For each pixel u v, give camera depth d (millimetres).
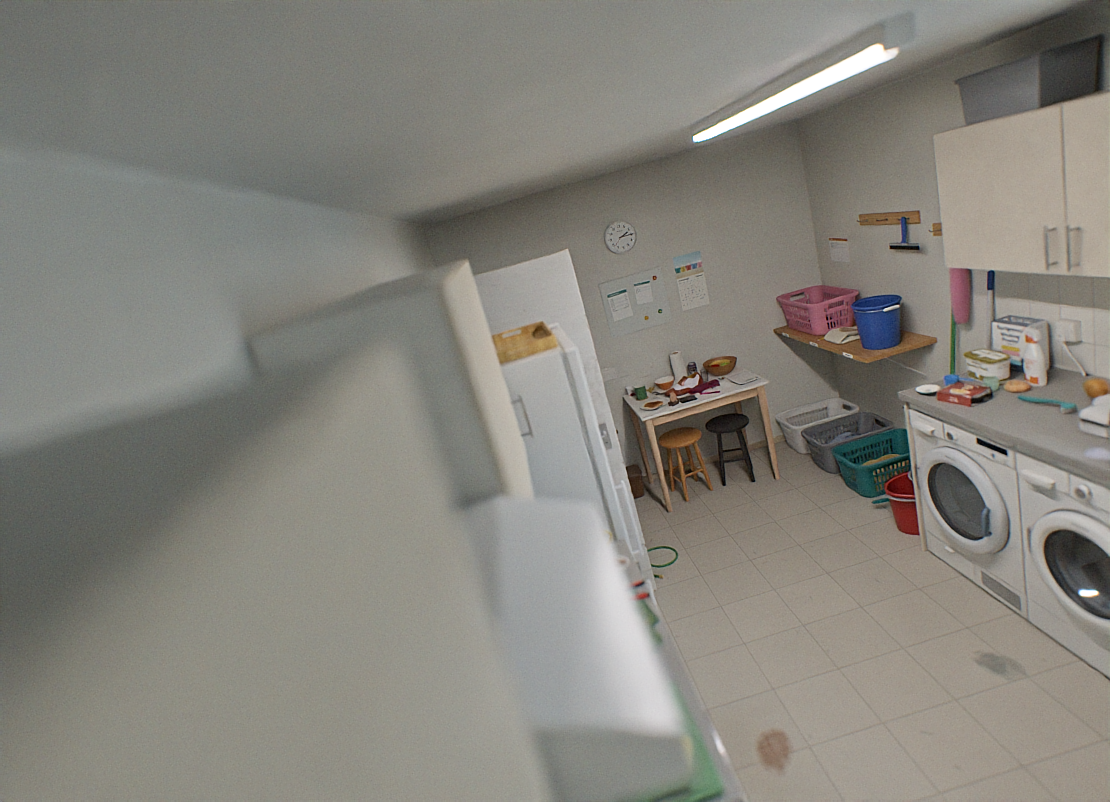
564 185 4146
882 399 4163
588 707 576
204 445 233
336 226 1732
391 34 563
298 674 171
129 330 666
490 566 807
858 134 3603
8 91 458
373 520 275
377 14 510
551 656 640
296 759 158
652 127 2048
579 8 640
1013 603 2596
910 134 3189
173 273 791
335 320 938
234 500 165
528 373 2150
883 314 3413
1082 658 2306
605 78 1033
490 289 2943
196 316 817
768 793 2157
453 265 1683
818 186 4179
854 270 4047
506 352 2337
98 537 156
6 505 227
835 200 4029
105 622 112
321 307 1374
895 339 3473
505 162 1842
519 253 4225
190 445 240
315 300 1345
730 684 2658
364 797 189
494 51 704
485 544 869
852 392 4528
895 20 1238
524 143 1546
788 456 4505
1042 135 2132
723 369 4287
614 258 4302
